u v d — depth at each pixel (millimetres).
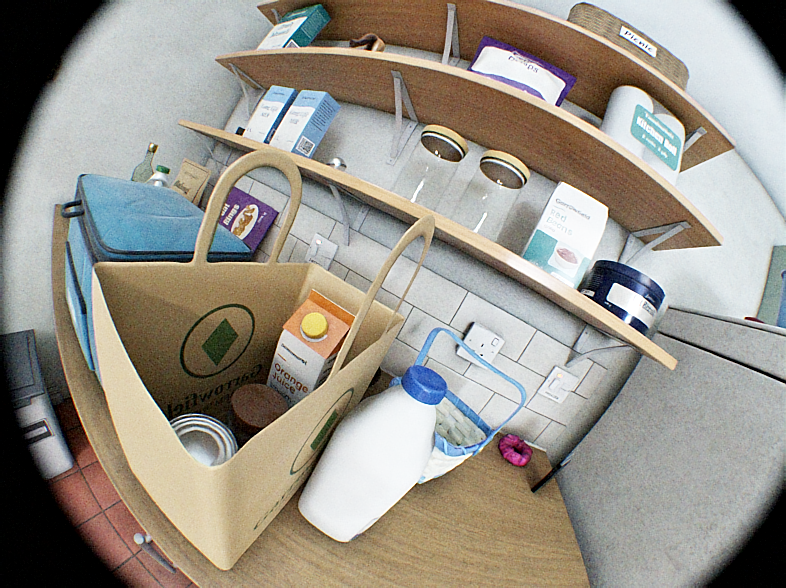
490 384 580
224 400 257
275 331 320
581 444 484
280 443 101
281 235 244
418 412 189
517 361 564
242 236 661
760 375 130
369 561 169
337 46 613
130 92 300
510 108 356
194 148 661
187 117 556
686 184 428
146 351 127
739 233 377
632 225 454
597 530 255
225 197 155
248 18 469
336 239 637
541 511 325
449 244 582
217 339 213
